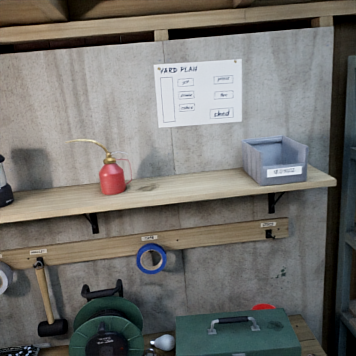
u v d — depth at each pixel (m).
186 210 1.315
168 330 1.462
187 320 1.265
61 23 1.110
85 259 1.315
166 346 1.328
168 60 1.155
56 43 1.190
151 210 1.303
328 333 1.636
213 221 1.337
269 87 1.208
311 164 1.302
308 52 1.185
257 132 1.250
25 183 1.236
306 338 1.354
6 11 1.148
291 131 1.259
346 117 1.261
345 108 1.334
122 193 1.111
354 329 1.367
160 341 1.344
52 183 1.243
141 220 1.312
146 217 1.310
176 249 1.336
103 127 1.201
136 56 1.144
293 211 1.352
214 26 1.182
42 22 1.166
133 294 1.400
